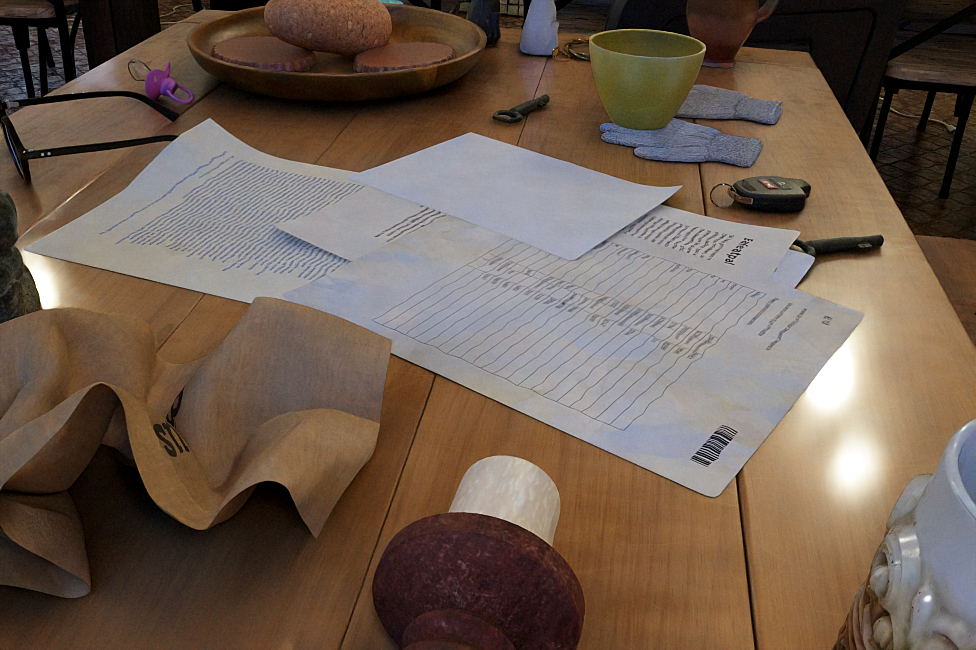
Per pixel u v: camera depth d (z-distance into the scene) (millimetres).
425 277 590
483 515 305
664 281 598
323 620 357
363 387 442
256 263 603
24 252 608
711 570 387
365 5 951
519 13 4453
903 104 3501
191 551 385
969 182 2839
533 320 551
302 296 563
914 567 213
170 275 586
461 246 629
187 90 887
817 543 402
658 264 618
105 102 872
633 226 670
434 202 690
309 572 378
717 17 999
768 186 703
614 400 487
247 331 443
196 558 382
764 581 382
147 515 403
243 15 1038
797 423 476
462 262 609
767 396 495
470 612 292
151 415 370
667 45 860
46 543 347
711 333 546
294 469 344
